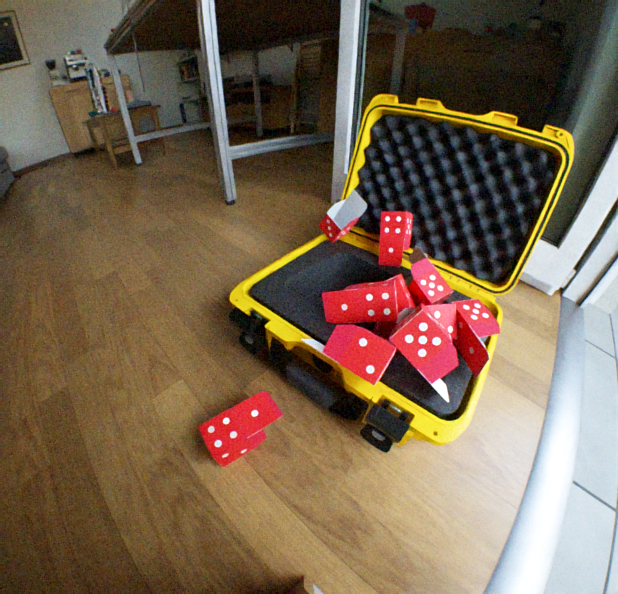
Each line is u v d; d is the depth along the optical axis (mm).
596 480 275
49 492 264
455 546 248
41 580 184
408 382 325
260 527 273
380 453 345
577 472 290
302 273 503
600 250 488
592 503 253
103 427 350
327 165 1478
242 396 410
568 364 438
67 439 327
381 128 512
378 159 544
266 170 1385
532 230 389
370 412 277
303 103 2395
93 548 227
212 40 599
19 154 2236
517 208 392
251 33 1365
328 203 1006
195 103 3505
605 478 274
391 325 422
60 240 837
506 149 388
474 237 469
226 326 521
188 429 363
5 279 652
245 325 372
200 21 554
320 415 389
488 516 269
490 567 224
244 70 2629
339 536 267
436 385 291
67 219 998
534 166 367
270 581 228
